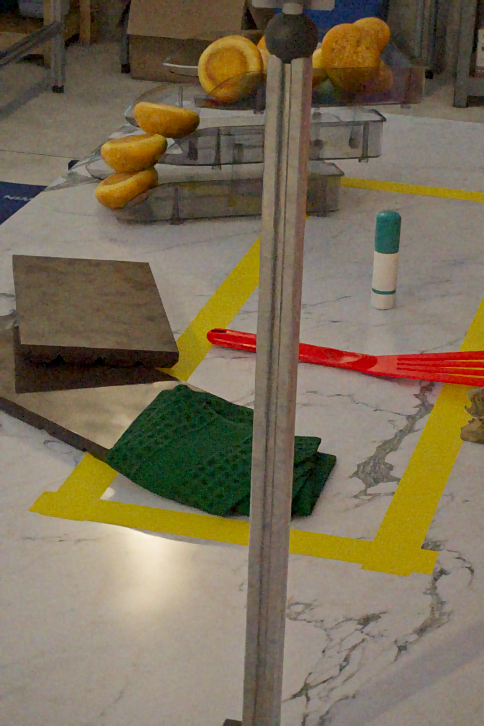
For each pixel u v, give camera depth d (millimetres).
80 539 1366
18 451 1499
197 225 2038
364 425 1567
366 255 1965
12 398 1553
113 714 1157
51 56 5436
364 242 2004
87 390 1573
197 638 1243
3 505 1411
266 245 967
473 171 2262
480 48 5430
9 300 1810
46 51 5731
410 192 2174
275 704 1079
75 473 1465
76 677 1194
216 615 1272
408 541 1379
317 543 1371
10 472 1464
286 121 943
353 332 1762
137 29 5539
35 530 1376
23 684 1185
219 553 1353
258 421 1008
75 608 1274
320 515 1413
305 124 949
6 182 4650
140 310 1719
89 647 1228
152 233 2009
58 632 1245
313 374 1665
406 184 2202
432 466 1498
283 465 1014
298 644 1240
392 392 1633
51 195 2120
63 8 5394
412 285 1885
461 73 5433
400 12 5839
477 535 1392
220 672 1206
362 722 1158
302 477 1417
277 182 955
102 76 5675
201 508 1404
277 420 1005
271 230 963
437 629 1264
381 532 1391
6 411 1562
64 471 1468
